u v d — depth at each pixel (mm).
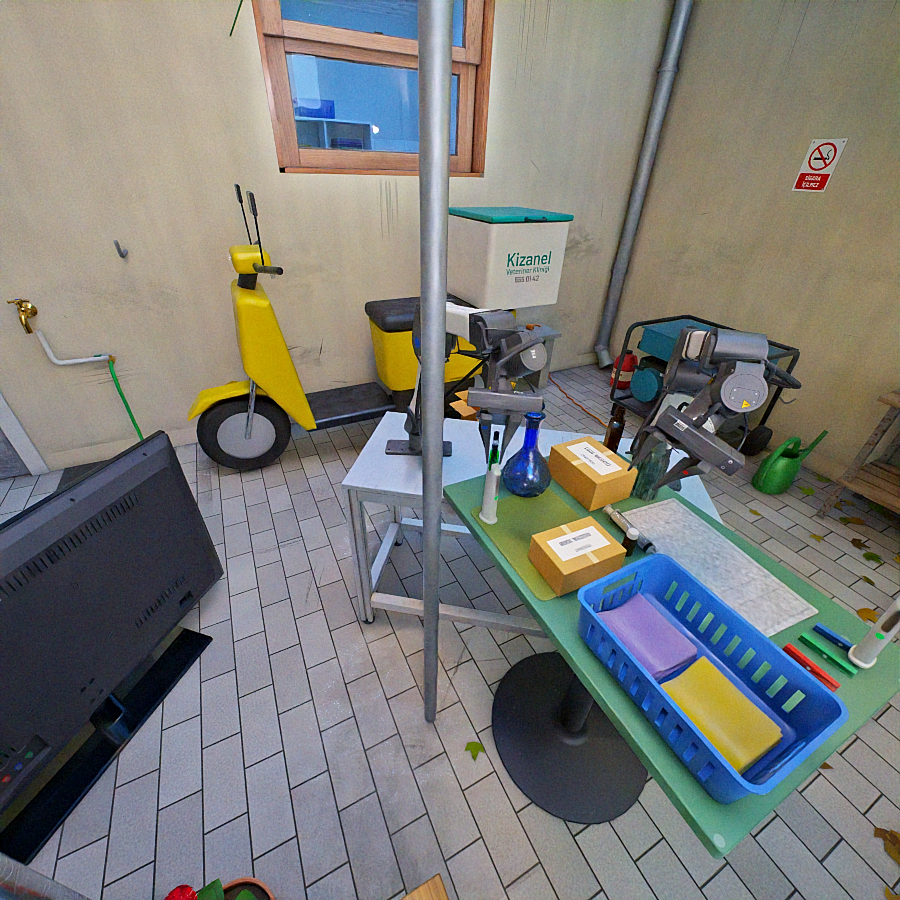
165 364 2133
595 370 3435
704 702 589
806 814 1076
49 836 994
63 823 1021
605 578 672
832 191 2002
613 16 2244
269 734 1192
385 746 1175
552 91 2299
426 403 644
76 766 1106
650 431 694
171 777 1103
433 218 502
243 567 1676
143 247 1862
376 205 2196
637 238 2977
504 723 1223
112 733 1172
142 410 2193
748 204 2323
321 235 2152
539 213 2049
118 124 1641
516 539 857
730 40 2223
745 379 580
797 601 749
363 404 2206
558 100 2338
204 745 1165
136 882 942
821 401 2233
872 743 1217
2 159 1555
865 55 1807
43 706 992
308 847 998
